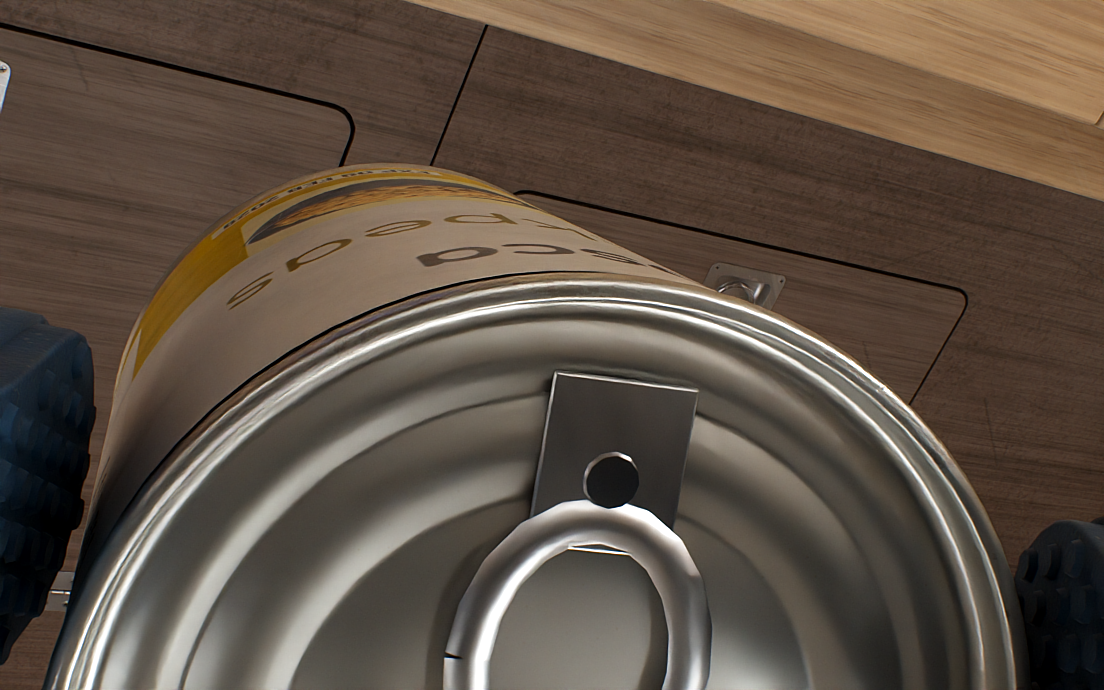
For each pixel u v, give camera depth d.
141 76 1.023
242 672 0.110
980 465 1.571
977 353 1.476
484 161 1.156
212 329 0.136
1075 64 0.343
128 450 0.127
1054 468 1.619
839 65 0.350
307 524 0.109
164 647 0.109
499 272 0.112
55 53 0.993
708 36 0.333
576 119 1.166
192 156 1.067
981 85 0.337
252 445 0.108
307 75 1.066
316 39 1.054
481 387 0.110
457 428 0.111
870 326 1.403
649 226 1.247
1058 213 1.412
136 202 1.071
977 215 1.376
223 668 0.110
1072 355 1.529
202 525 0.108
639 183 1.220
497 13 0.312
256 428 0.108
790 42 0.342
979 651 0.124
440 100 1.114
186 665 0.110
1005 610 0.119
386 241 0.136
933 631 0.122
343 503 0.110
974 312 1.443
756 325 0.110
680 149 1.216
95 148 1.038
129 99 1.028
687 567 0.115
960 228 1.377
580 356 0.111
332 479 0.110
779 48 0.342
